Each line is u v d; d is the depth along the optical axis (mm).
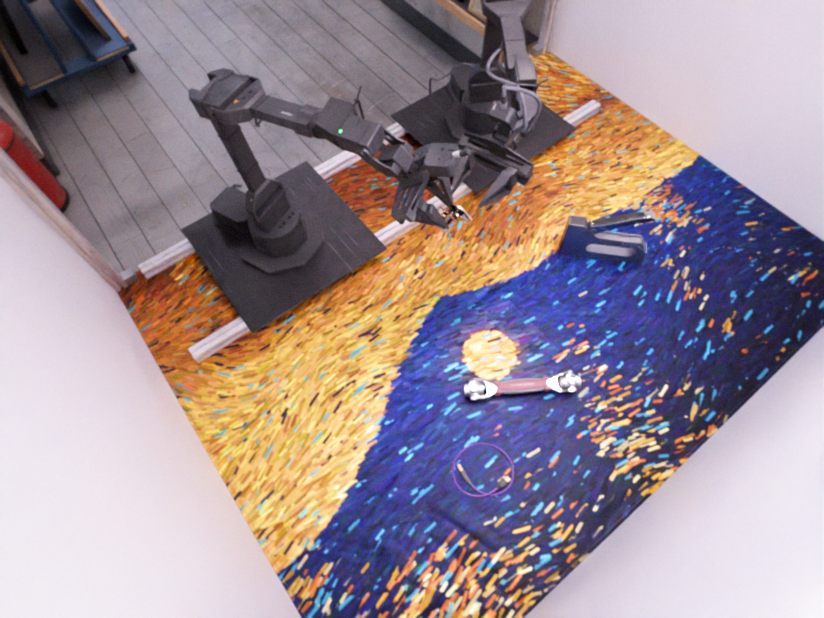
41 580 356
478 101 1430
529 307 1252
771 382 1086
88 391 674
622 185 1431
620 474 1058
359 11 3039
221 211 1302
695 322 1222
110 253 2226
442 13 2685
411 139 1535
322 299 1276
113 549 476
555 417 1119
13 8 2855
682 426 1103
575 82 1643
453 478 1058
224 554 769
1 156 920
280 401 1151
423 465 1076
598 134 1529
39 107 2699
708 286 1269
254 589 796
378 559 992
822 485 389
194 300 1283
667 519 717
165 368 1195
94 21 2580
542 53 1709
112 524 505
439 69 2767
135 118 2638
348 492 1053
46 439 490
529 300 1261
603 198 1410
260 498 1051
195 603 566
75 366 688
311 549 1003
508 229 1367
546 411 1126
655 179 1439
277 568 988
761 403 951
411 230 1372
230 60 2846
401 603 955
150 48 2917
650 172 1452
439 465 1075
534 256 1323
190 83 2760
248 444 1106
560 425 1110
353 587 970
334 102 855
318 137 878
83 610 378
